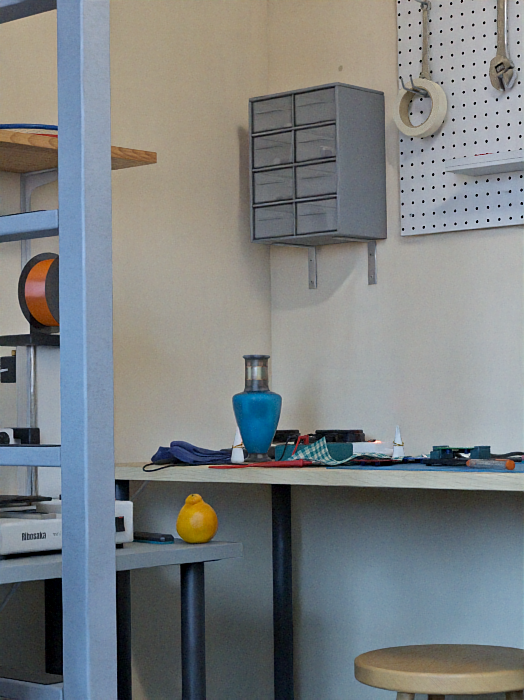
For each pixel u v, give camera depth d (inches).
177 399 128.95
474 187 122.72
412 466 103.90
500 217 121.09
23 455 72.11
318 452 114.99
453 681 98.14
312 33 134.98
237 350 134.32
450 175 124.23
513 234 121.32
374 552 129.69
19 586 116.47
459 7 123.91
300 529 134.97
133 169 126.24
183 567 104.83
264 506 136.13
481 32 122.51
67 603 69.96
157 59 128.59
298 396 135.36
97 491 69.72
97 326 70.05
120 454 124.20
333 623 132.42
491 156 117.10
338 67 133.03
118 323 124.51
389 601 128.59
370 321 130.35
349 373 131.72
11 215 73.20
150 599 126.02
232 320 134.00
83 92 69.93
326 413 133.29
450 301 125.10
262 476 105.92
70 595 69.84
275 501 131.18
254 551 135.02
